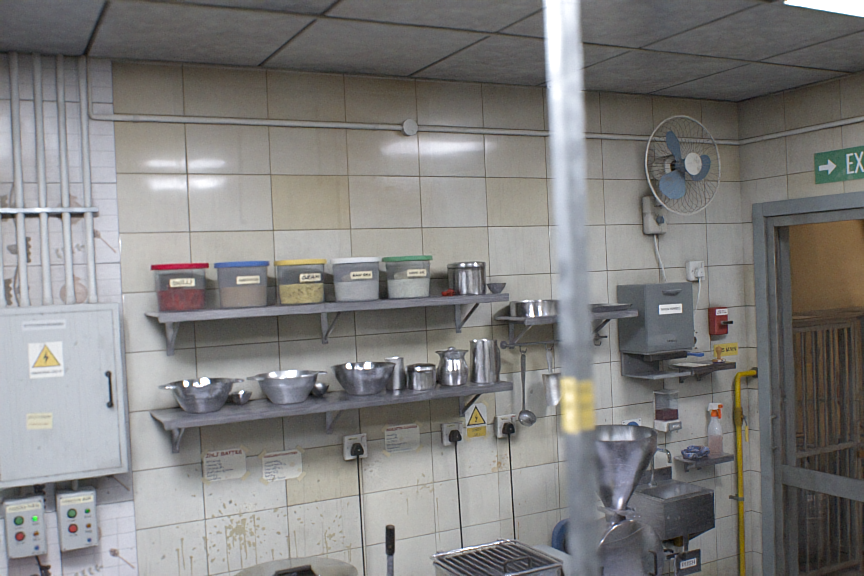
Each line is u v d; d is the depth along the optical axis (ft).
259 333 10.510
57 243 9.478
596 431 11.726
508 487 12.109
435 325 11.591
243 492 10.418
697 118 13.701
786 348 13.517
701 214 13.734
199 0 7.887
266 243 10.550
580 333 4.659
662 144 12.220
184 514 10.101
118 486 9.767
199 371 10.183
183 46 9.380
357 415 11.088
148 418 9.919
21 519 9.033
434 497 11.586
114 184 9.750
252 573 9.397
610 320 12.911
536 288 12.317
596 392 12.795
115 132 9.752
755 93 13.401
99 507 9.673
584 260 4.671
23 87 9.314
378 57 10.248
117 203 9.769
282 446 10.639
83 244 9.601
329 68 10.714
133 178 9.844
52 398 9.061
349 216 11.041
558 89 4.657
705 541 13.785
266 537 10.545
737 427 13.861
